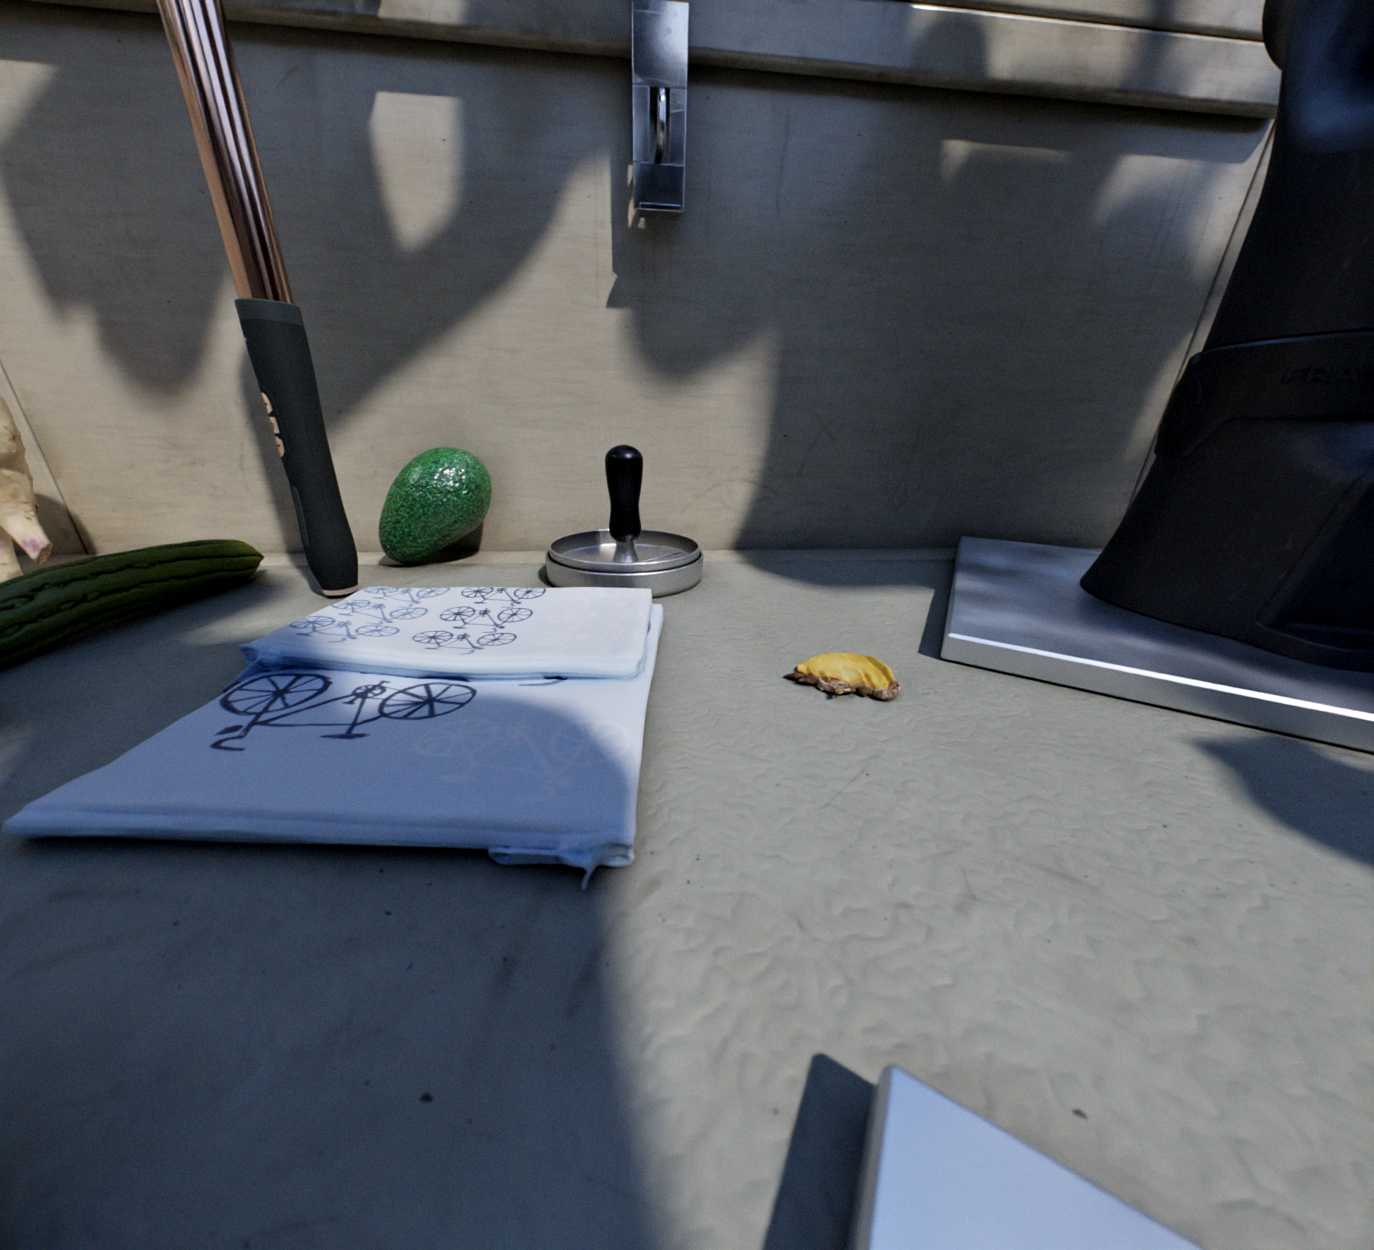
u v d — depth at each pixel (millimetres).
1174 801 163
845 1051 96
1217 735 200
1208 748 191
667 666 247
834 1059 95
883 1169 70
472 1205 76
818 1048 97
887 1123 74
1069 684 233
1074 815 156
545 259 381
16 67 314
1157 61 357
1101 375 458
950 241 404
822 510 482
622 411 429
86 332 370
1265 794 167
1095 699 225
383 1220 75
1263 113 380
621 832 130
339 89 333
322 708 192
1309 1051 98
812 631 293
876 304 416
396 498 376
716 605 332
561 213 371
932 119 371
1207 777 175
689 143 362
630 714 185
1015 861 139
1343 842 148
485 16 314
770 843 144
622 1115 87
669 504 465
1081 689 232
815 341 423
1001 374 449
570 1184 79
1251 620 246
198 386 390
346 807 137
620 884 130
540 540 465
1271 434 240
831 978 109
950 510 496
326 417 408
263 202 253
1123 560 301
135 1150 81
